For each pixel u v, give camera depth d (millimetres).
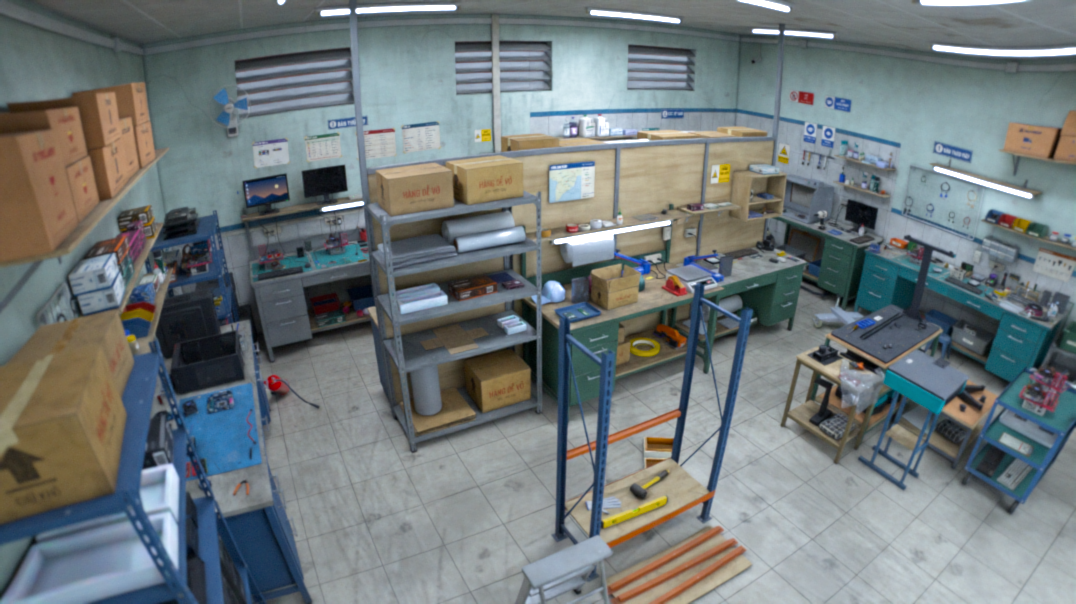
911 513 3204
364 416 4427
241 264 5359
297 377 4942
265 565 2558
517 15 5777
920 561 2814
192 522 1902
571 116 6592
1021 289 4474
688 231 5222
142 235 3028
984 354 4787
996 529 2937
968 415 3490
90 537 1335
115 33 3117
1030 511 3041
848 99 6093
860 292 5881
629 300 4353
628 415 4457
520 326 4217
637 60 6761
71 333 1485
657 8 4701
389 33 5218
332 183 5383
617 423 4363
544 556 3154
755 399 4610
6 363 1300
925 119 5217
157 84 4283
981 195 4817
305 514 3391
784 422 4206
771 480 3678
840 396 4317
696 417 4408
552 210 4450
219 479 2476
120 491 1111
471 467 3894
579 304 4316
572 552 2471
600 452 2586
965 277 4977
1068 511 3017
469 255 3726
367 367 5129
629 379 4949
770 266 5292
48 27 2047
